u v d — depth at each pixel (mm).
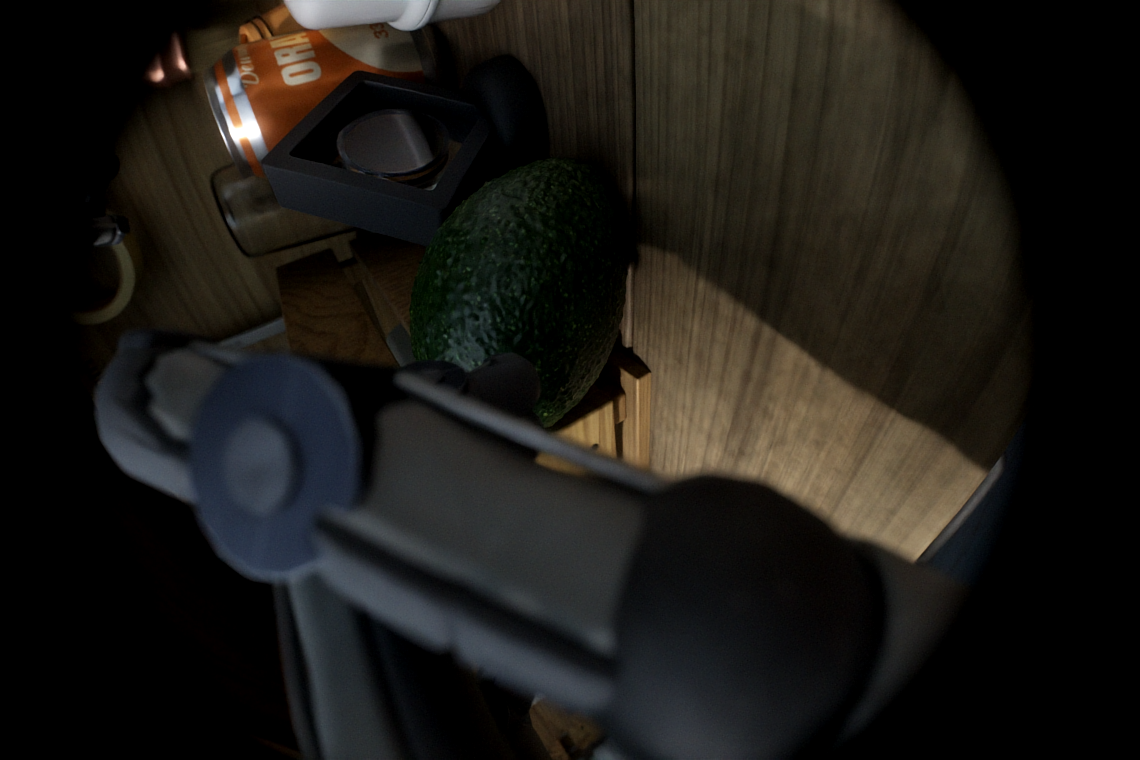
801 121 86
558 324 117
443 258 121
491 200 124
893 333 87
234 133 172
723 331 132
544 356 118
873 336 92
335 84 181
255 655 497
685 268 135
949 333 77
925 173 70
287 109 175
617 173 143
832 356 103
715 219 117
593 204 128
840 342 100
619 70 122
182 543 472
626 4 109
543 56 148
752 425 138
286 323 249
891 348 89
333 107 158
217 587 501
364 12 134
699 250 127
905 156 71
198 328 392
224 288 391
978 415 76
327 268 310
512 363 84
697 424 163
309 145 151
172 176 324
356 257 334
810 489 126
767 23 81
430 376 76
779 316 112
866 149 77
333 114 159
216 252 372
